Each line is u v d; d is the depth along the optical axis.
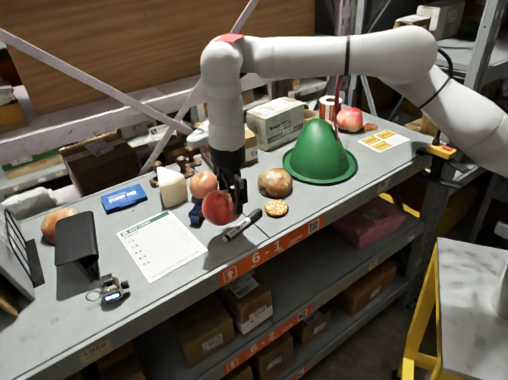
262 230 0.879
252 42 0.627
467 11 1.493
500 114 0.595
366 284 1.425
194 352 0.927
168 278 0.769
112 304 0.721
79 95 1.056
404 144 1.191
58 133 0.951
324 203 0.953
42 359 0.631
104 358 0.873
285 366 1.260
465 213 1.861
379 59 0.568
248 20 1.274
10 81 2.554
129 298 0.731
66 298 0.740
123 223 0.934
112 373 0.841
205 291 0.781
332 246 1.297
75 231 0.797
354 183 1.021
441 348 0.741
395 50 0.561
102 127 1.012
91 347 0.659
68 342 0.656
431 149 1.085
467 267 0.906
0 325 0.695
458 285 0.862
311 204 0.952
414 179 1.807
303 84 3.779
